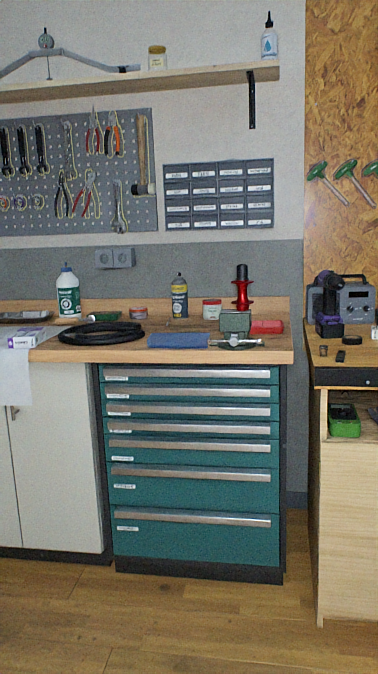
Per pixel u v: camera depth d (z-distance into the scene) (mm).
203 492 1723
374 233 1962
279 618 1654
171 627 1635
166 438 1691
